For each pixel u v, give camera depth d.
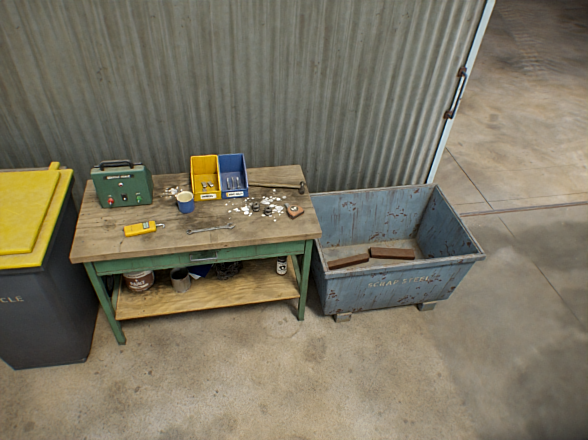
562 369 2.704
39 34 2.145
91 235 2.157
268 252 2.343
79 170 2.720
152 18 2.196
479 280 3.194
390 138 2.999
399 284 2.666
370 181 3.245
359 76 2.627
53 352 2.429
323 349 2.721
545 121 4.957
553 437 2.402
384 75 2.650
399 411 2.462
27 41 2.161
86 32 2.174
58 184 2.211
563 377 2.665
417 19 2.455
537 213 3.776
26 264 1.832
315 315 2.901
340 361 2.667
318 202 2.920
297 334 2.789
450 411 2.477
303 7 2.288
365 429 2.381
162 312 2.532
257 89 2.568
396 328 2.859
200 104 2.549
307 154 2.948
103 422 2.341
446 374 2.641
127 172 2.168
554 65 6.122
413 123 2.951
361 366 2.650
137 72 2.357
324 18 2.352
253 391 2.503
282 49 2.427
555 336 2.877
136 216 2.272
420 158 3.170
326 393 2.516
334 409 2.452
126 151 2.687
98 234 2.164
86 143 2.589
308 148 2.914
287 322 2.850
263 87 2.552
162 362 2.605
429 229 3.119
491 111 5.067
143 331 2.750
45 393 2.438
